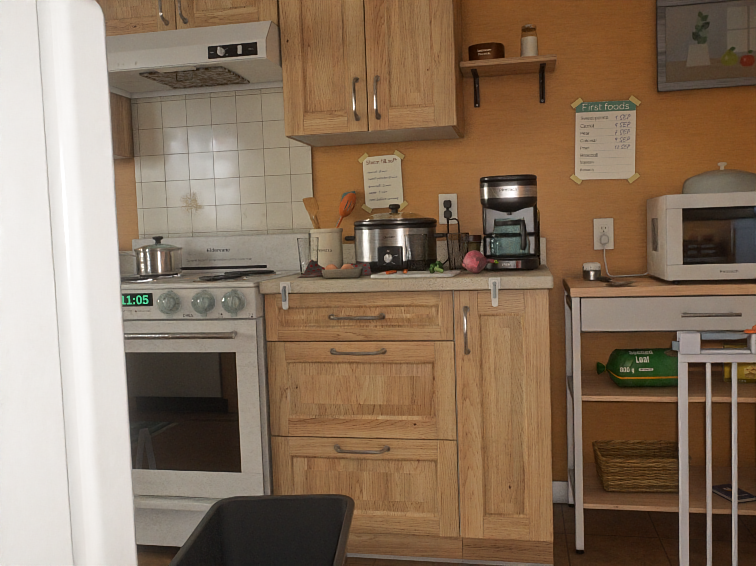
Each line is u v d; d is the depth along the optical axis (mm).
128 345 2269
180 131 2874
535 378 2084
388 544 2276
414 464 2180
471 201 2678
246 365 2196
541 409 2087
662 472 2304
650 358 2301
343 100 2416
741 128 2479
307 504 1493
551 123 2602
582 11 2553
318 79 2421
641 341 2596
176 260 2682
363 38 2380
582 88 2572
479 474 2136
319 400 2219
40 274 349
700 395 2185
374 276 2174
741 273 2139
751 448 2549
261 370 2236
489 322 2103
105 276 403
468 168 2672
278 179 2809
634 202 2566
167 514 2294
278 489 2266
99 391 395
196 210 2886
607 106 2555
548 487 2099
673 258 2173
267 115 2799
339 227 2785
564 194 2611
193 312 2217
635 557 2229
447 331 2124
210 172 2863
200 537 1334
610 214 2585
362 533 2291
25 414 336
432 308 2135
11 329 328
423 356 2144
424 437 2161
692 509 2193
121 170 2947
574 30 2563
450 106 2340
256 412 2200
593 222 2598
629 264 2584
